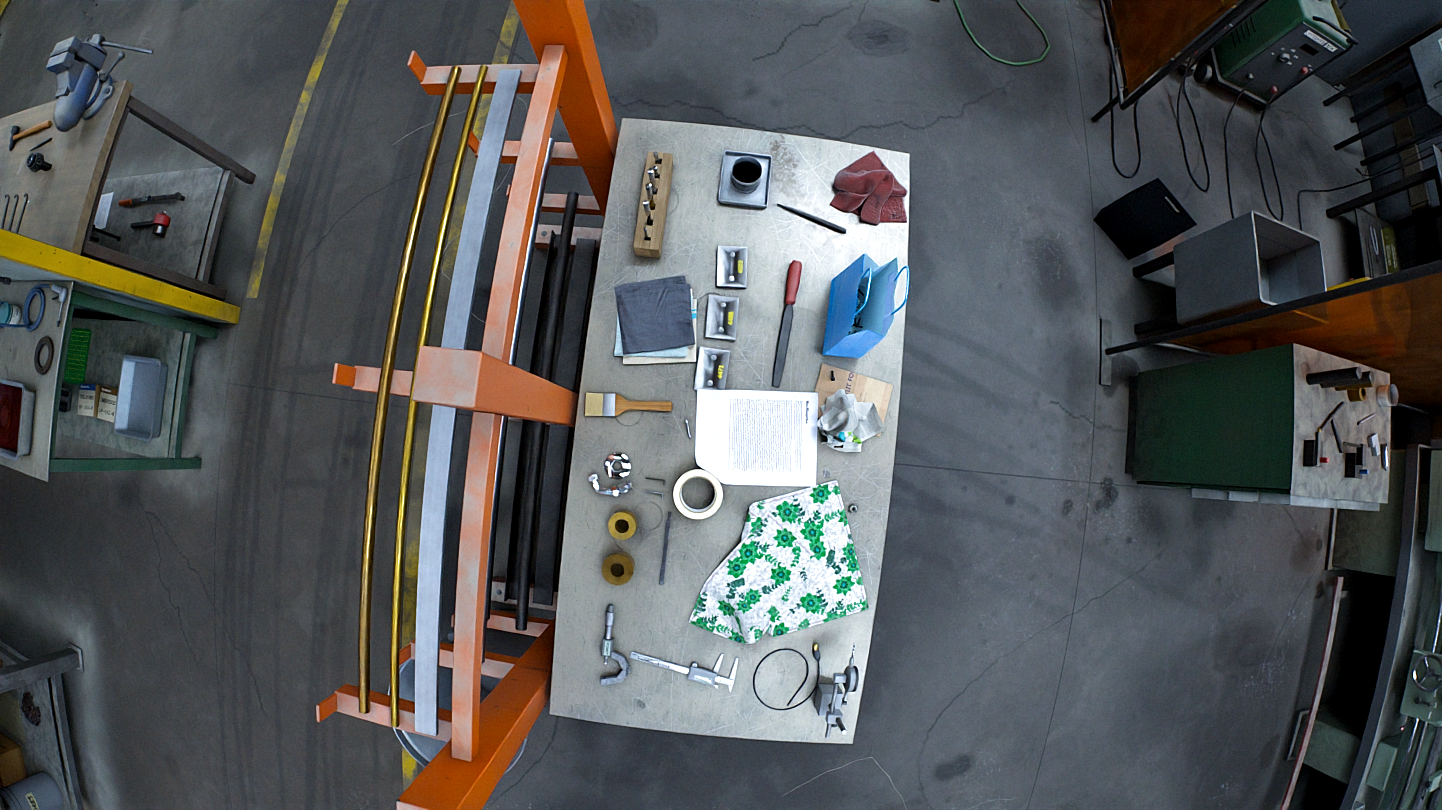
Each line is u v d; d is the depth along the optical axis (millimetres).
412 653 1375
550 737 2114
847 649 1264
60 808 1823
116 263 1565
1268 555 2159
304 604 2142
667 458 1291
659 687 1257
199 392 2200
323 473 2179
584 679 1258
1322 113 2336
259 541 2158
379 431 1031
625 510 1279
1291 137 2315
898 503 2178
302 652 2127
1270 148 2306
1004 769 2102
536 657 1412
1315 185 2296
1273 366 1400
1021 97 2297
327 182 2262
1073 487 2182
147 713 2089
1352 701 2092
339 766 2093
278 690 2113
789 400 1298
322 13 2330
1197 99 2316
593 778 2103
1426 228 1895
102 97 1347
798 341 1308
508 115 1082
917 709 2124
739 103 2282
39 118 1370
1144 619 2143
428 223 2247
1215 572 2155
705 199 1329
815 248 1322
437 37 2310
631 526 1241
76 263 1308
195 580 2142
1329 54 1643
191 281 1989
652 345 1290
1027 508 2177
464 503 897
